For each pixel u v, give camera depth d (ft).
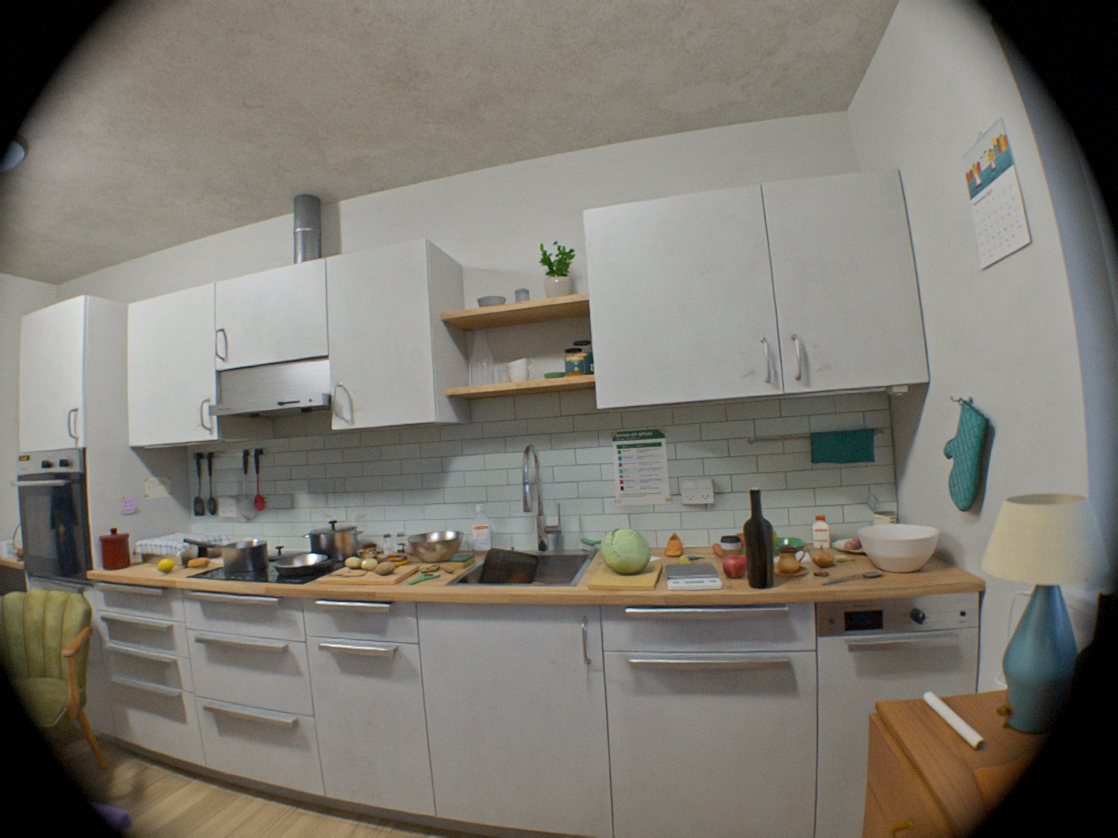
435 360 6.361
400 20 4.486
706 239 5.535
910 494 5.605
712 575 4.946
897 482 5.961
